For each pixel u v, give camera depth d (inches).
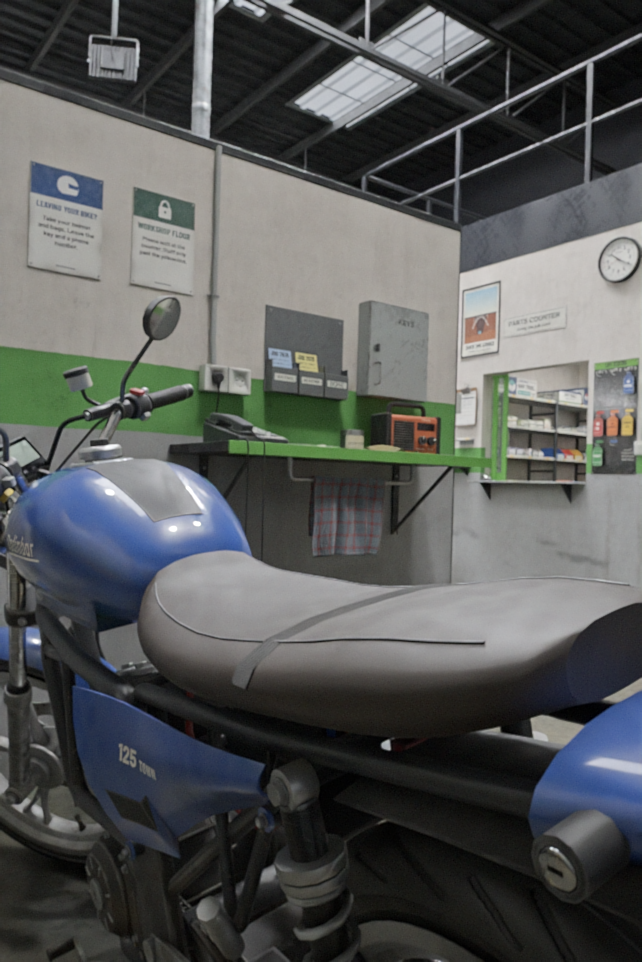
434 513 118.84
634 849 14.79
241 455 89.89
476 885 21.44
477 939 21.24
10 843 69.44
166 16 317.75
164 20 320.55
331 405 106.08
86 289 84.73
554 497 216.58
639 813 14.73
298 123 408.37
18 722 55.21
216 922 25.25
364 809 21.91
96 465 41.51
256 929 34.12
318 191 104.18
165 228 90.25
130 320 87.93
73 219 83.56
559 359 216.46
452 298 120.63
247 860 39.56
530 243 225.84
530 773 21.14
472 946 21.88
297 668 20.59
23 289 80.60
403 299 114.16
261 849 25.25
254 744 25.15
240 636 25.63
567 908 19.66
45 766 60.65
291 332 101.48
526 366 226.01
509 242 232.43
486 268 239.99
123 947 45.99
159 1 307.94
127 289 87.65
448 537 120.85
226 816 27.67
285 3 247.75
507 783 17.65
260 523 99.19
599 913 19.55
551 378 362.02
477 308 242.43
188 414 92.63
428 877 22.75
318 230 104.27
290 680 20.61
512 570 228.24
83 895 61.14
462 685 16.80
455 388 121.36
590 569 206.36
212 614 29.49
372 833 26.32
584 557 207.99
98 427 85.79
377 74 354.79
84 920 57.68
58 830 65.23
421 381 112.69
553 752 22.80
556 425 339.32
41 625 45.37
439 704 17.13
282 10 245.69
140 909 35.33
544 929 19.53
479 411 240.77
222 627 27.60
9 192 79.60
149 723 28.51
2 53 346.82
